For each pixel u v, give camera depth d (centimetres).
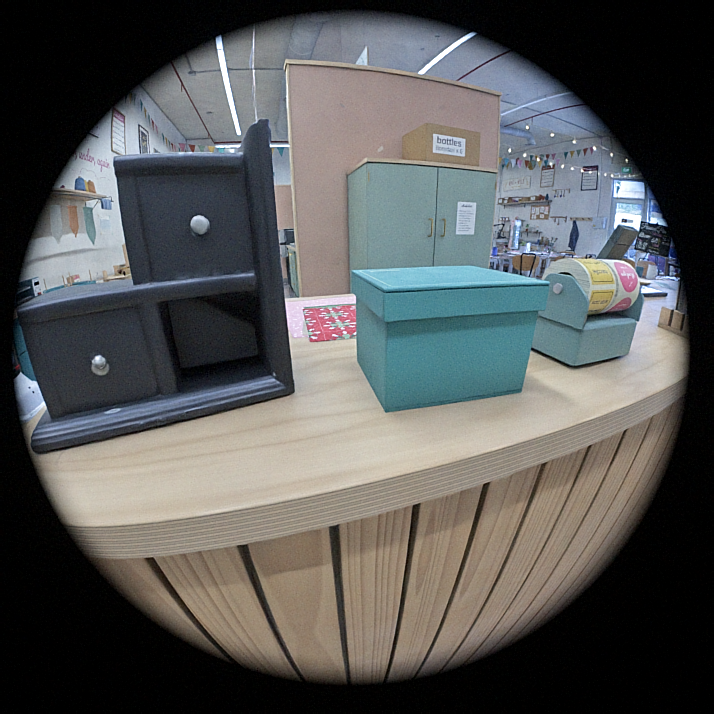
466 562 29.0
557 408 24.8
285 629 25.2
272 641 25.8
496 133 210.7
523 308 23.7
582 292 29.0
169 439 22.1
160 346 23.2
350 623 27.6
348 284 223.2
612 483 33.4
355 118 183.8
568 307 30.9
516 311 23.7
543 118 555.1
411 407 25.5
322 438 22.2
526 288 23.1
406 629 32.0
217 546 16.9
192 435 22.6
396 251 178.4
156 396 24.3
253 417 24.9
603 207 629.9
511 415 24.2
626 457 32.0
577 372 31.1
